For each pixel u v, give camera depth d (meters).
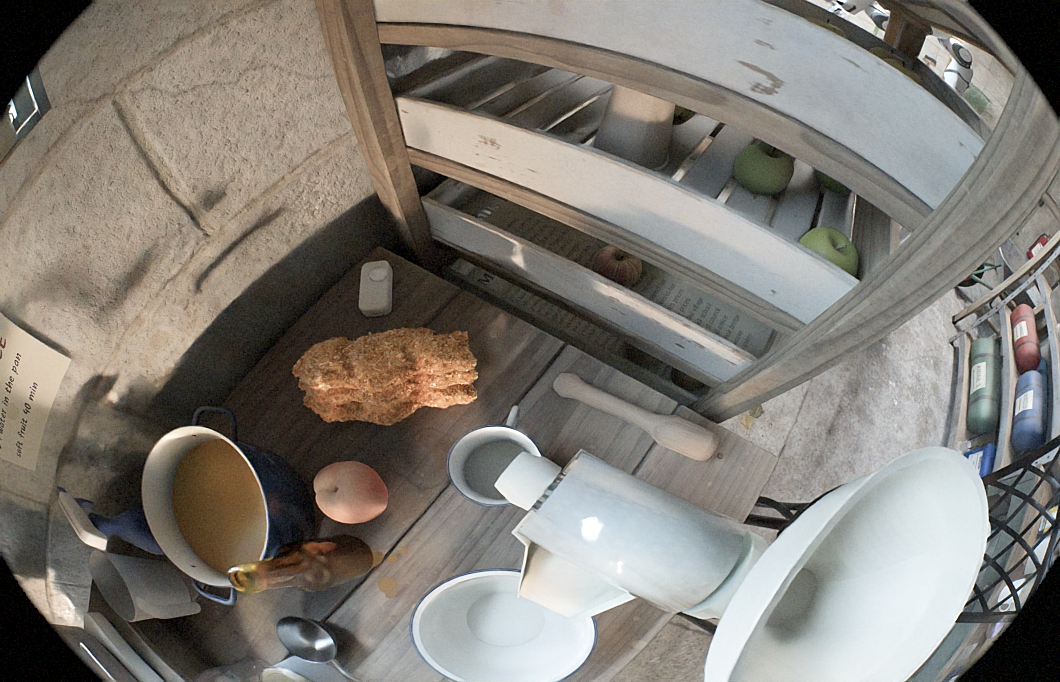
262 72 0.267
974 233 0.127
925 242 0.171
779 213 0.406
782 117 0.200
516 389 0.499
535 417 0.484
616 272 0.537
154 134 0.213
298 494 0.398
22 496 0.126
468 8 0.234
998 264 1.193
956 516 0.131
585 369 0.512
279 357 0.512
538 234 0.629
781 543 0.144
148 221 0.268
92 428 0.280
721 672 0.103
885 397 1.301
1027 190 0.068
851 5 0.540
